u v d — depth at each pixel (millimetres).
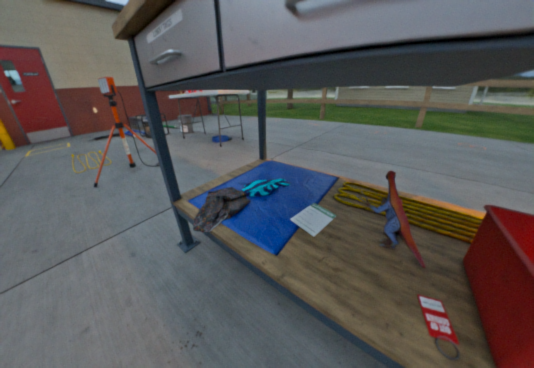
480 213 577
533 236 316
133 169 1841
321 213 615
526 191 1179
